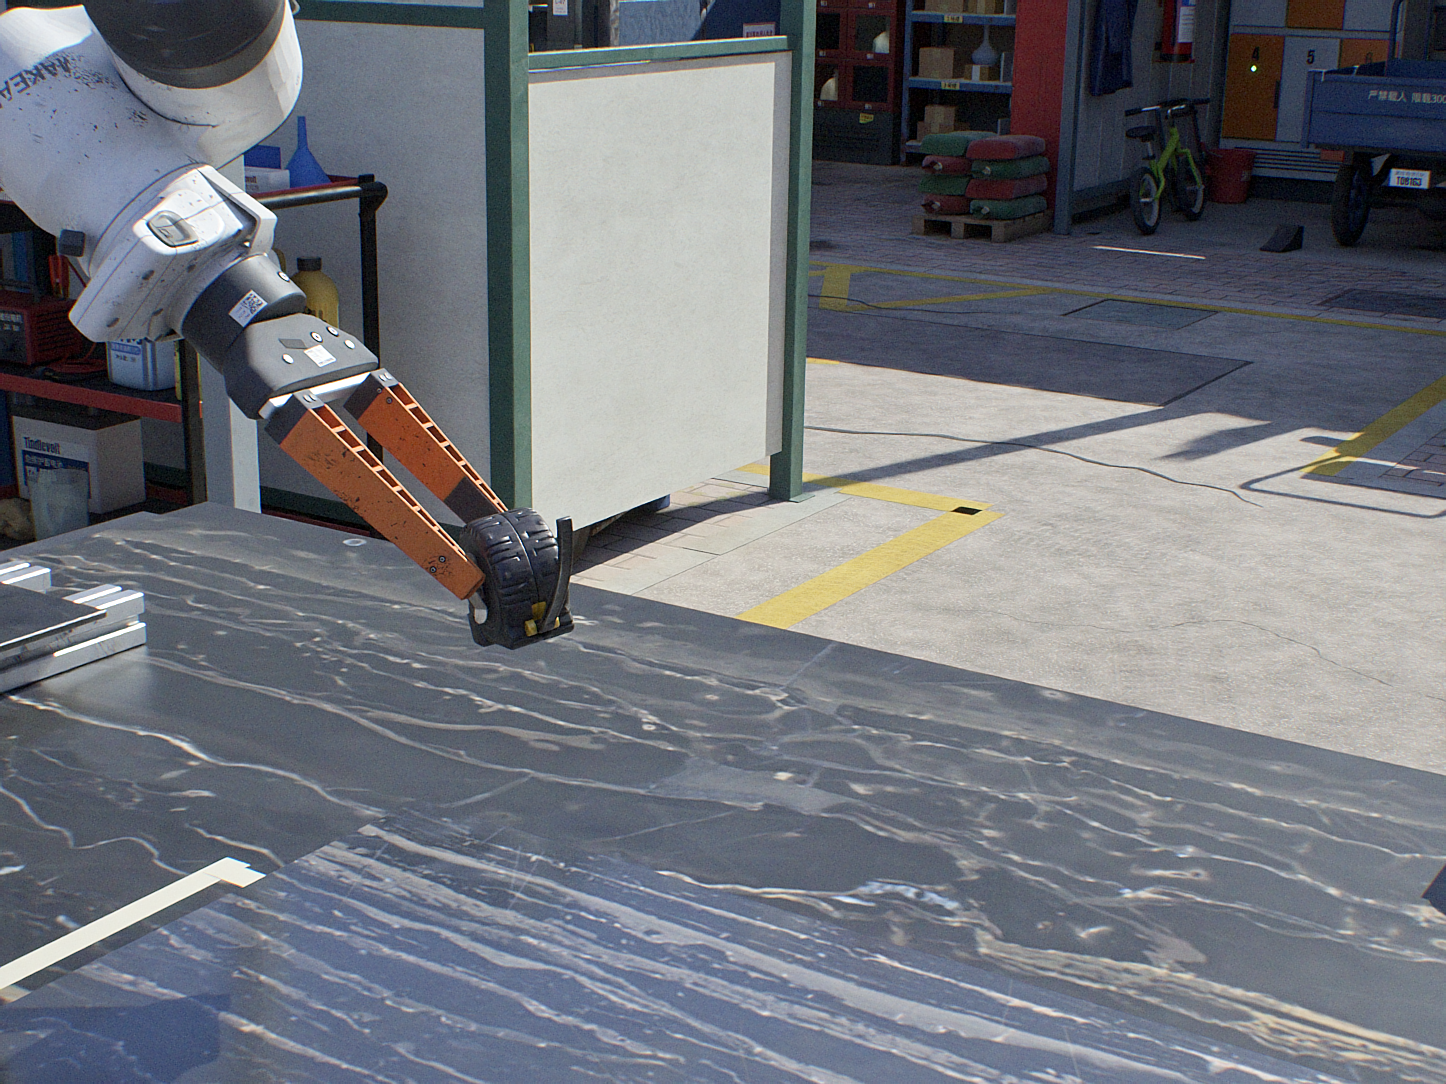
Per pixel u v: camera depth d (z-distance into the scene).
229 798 1.312
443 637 1.611
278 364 1.068
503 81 3.879
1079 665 3.956
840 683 1.528
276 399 1.061
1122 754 1.406
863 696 1.503
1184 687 3.851
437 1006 1.061
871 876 1.220
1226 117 10.794
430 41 3.963
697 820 1.292
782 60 4.722
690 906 1.173
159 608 1.666
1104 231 9.585
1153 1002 1.083
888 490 5.148
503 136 3.909
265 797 1.314
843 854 1.248
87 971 1.089
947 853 1.252
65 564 1.773
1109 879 1.221
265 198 3.540
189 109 1.097
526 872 1.211
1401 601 4.367
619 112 4.226
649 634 1.626
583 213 4.180
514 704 1.476
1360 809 1.325
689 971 1.100
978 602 4.313
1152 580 4.478
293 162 3.816
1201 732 1.447
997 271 8.428
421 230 4.083
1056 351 6.860
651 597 4.308
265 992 1.071
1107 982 1.102
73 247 1.076
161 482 4.994
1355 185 9.204
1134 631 4.152
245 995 1.068
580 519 4.351
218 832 1.263
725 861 1.236
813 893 1.197
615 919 1.156
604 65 4.600
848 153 12.121
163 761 1.367
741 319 4.760
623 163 4.267
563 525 1.001
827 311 7.493
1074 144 9.354
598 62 4.119
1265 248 9.077
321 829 1.270
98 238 1.085
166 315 1.102
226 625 1.629
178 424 4.578
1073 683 3.862
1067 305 7.701
